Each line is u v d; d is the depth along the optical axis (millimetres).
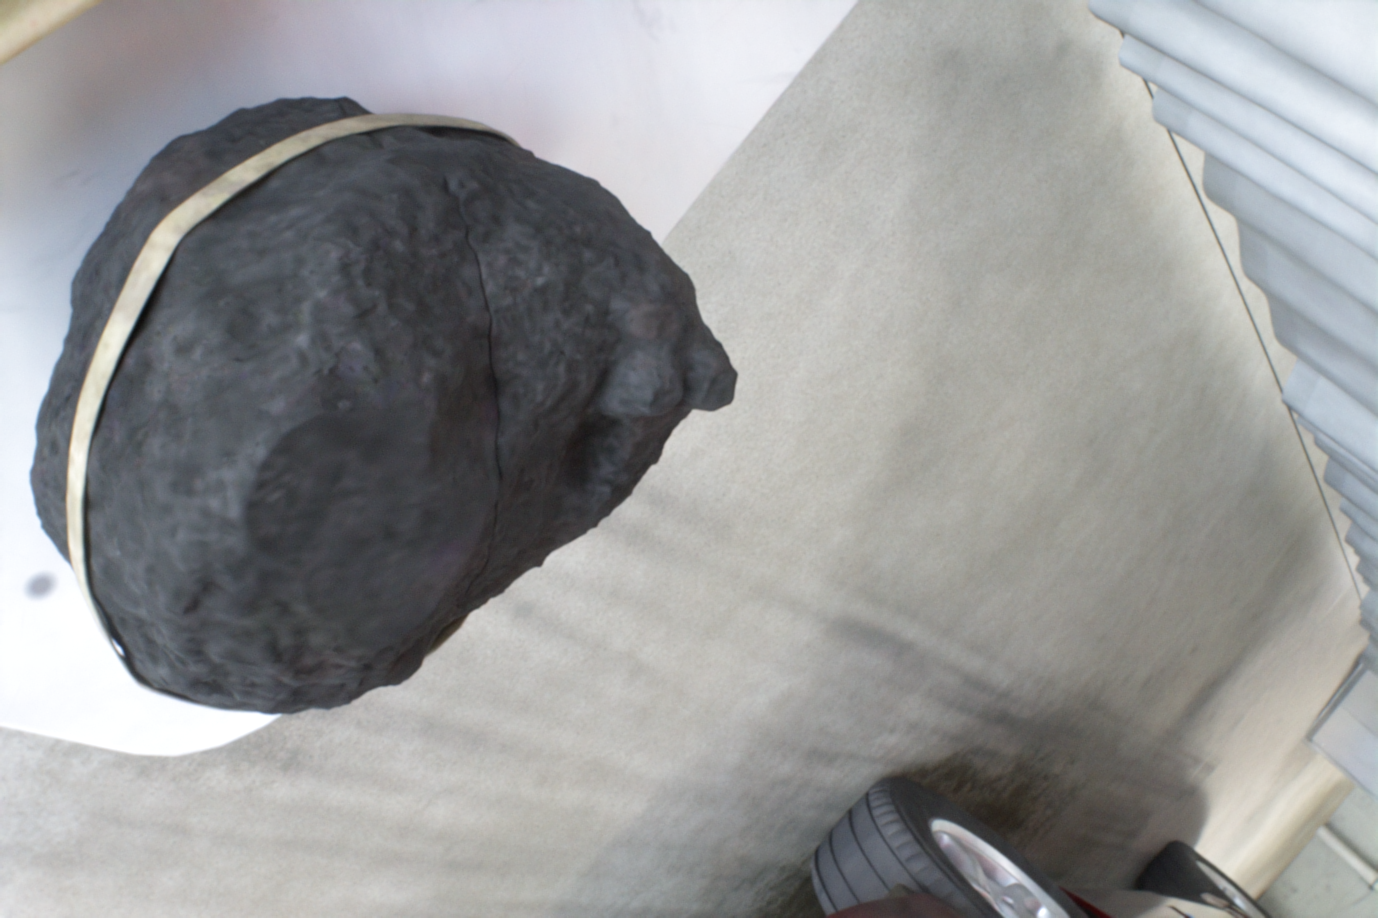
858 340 1773
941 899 2223
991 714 2877
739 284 1565
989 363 2015
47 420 203
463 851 1904
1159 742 3956
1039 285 1977
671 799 2196
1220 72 1423
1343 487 3189
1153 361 2373
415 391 193
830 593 2118
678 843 2308
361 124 221
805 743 2381
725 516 1818
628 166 311
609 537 1689
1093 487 2519
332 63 248
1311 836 8063
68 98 218
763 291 1598
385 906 1864
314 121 223
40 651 282
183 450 183
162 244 193
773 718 2247
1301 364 2618
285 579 196
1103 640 3062
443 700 1672
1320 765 6469
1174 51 1461
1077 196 1902
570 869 2128
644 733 2018
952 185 1705
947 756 2860
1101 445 2434
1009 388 2097
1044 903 2740
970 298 1881
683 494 1732
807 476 1885
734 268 1543
